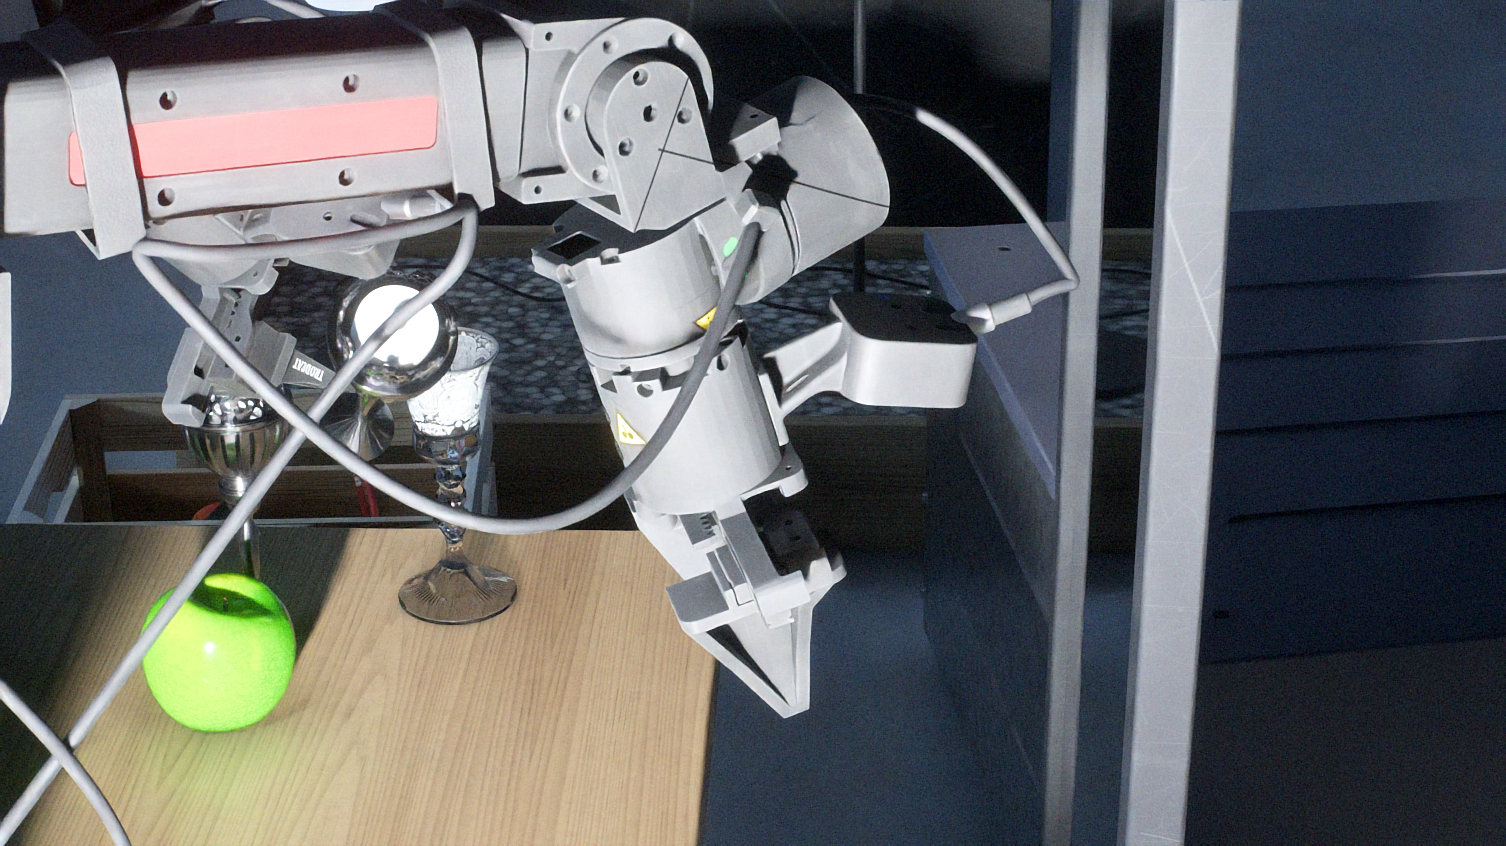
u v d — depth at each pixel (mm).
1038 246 2623
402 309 852
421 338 1197
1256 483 2162
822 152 934
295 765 1291
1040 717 2319
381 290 1199
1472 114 4417
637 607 1429
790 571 937
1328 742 1958
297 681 1362
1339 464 2191
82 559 1480
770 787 2634
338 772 1286
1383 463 2191
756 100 952
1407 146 4275
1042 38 3794
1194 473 1162
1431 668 1943
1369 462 2193
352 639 1400
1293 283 2539
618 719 1328
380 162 833
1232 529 2091
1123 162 1384
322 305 3411
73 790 1271
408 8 858
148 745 1307
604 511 3059
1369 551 2056
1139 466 1299
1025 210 990
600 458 3030
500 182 876
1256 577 2021
